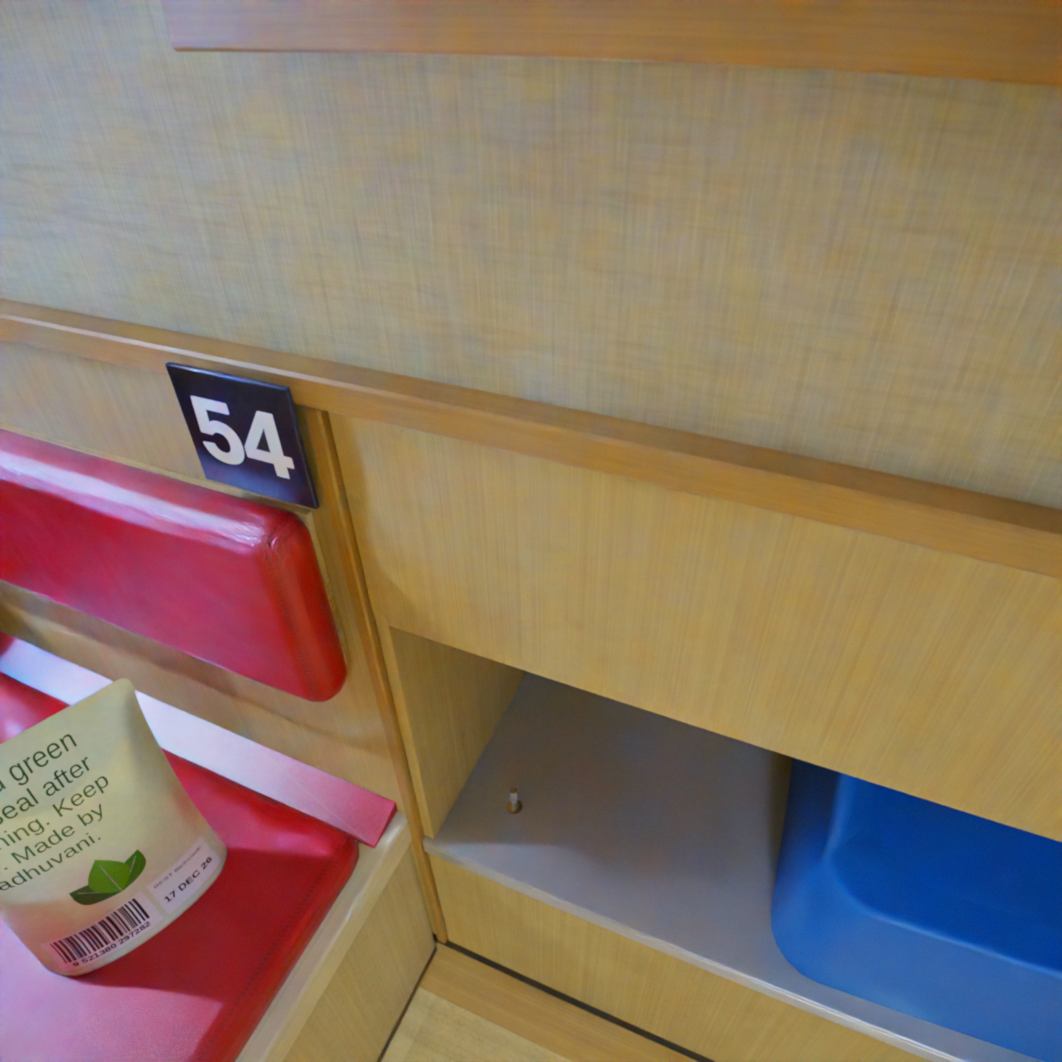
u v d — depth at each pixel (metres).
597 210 0.317
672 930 0.687
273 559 0.469
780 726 0.441
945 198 0.262
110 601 0.598
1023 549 0.305
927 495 0.320
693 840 0.756
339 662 0.561
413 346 0.402
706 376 0.343
